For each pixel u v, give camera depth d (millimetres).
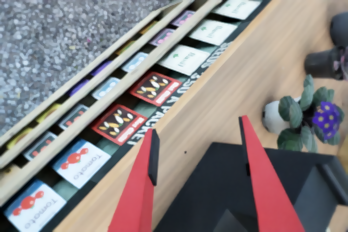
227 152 582
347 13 840
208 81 622
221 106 643
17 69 1291
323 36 852
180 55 812
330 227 896
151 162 179
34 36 1321
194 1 1106
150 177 175
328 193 475
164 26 1072
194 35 856
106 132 691
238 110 672
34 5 1322
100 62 1111
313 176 453
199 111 611
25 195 624
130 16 1577
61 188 657
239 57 670
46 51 1352
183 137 590
